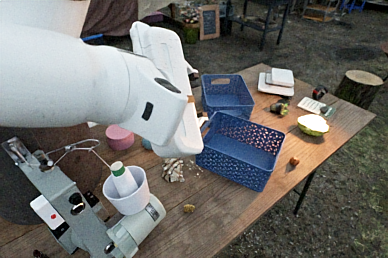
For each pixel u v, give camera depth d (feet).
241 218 2.182
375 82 7.291
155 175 2.544
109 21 11.136
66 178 1.413
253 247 4.397
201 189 2.429
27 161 1.520
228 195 2.372
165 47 1.120
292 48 12.413
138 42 1.026
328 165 6.044
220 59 11.062
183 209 2.238
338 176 5.771
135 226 1.749
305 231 4.664
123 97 0.765
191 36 12.152
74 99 0.638
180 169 2.467
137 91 0.802
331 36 14.124
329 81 9.630
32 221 2.038
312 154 2.855
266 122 3.325
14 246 1.937
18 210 1.909
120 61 0.762
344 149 6.522
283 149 2.909
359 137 6.937
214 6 12.496
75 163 2.005
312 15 17.061
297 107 3.641
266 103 3.706
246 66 10.538
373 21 17.015
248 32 14.302
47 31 0.628
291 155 2.832
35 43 0.564
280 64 10.800
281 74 4.001
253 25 12.222
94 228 1.623
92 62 0.675
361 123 3.365
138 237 1.753
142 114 0.819
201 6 12.223
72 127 1.881
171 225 2.112
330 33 14.571
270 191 2.422
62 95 0.609
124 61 0.775
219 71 10.078
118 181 1.631
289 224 4.770
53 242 1.970
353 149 6.532
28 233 2.023
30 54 0.545
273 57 11.412
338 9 19.671
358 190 5.463
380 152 6.467
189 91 1.183
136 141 2.952
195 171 2.602
